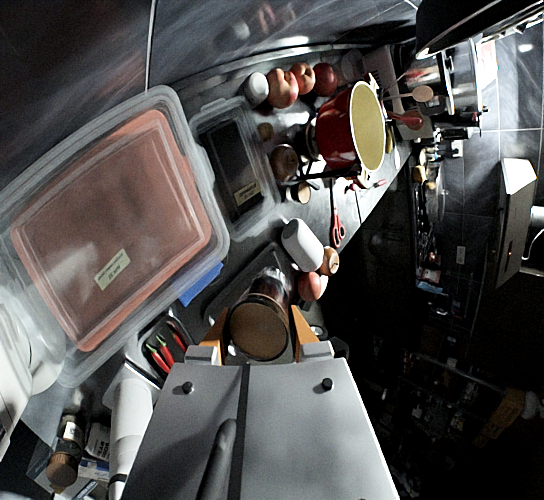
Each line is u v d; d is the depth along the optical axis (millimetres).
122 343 365
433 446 2969
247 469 60
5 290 191
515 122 765
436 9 127
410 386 2622
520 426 1253
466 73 568
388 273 1719
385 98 625
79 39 109
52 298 232
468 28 195
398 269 1605
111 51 153
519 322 943
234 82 451
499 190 1007
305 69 490
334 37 505
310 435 72
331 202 701
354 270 2087
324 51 547
